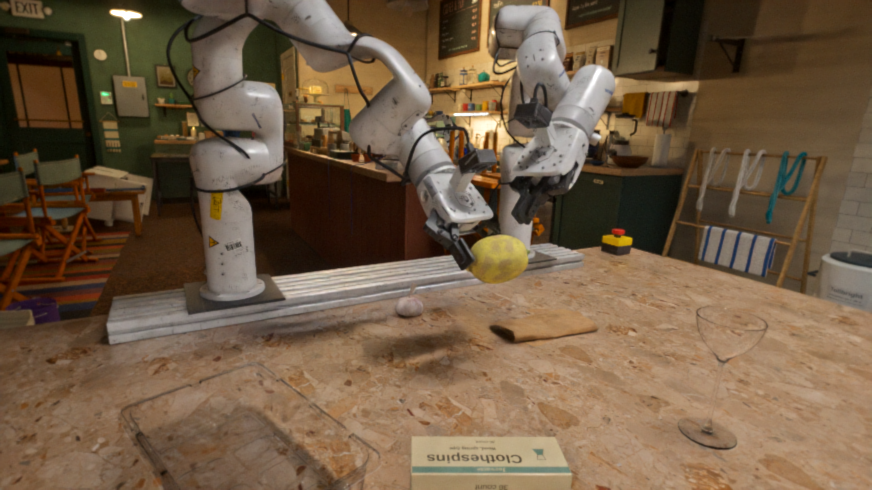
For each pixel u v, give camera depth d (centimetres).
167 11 634.9
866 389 75.5
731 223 306.3
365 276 111.4
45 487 50.1
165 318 85.5
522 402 68.7
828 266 225.0
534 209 72.5
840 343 92.4
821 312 108.8
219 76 82.4
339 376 74.3
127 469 53.1
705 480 54.3
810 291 270.1
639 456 58.0
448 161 76.1
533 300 110.6
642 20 312.9
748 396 72.3
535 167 73.6
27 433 58.6
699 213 305.7
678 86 330.2
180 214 581.0
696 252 315.1
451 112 569.5
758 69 283.7
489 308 104.7
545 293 115.7
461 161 70.4
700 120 318.4
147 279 340.3
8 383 69.4
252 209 630.3
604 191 320.6
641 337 92.2
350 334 89.4
